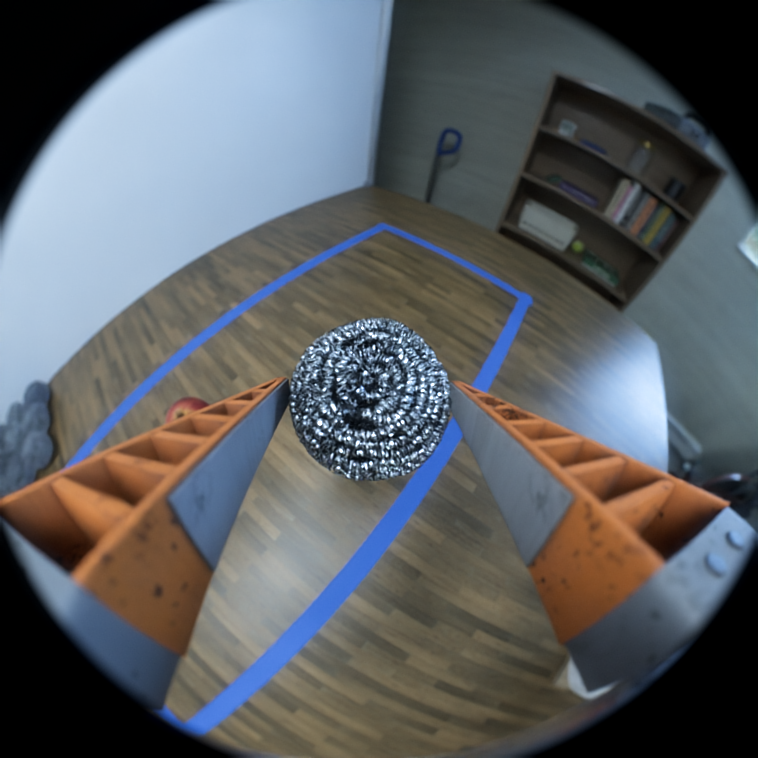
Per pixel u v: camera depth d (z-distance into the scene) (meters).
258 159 0.479
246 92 0.319
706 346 0.790
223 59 0.221
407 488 0.299
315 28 0.267
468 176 1.213
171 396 0.325
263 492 0.276
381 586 0.232
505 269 0.599
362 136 0.666
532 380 0.409
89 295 0.321
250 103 0.348
